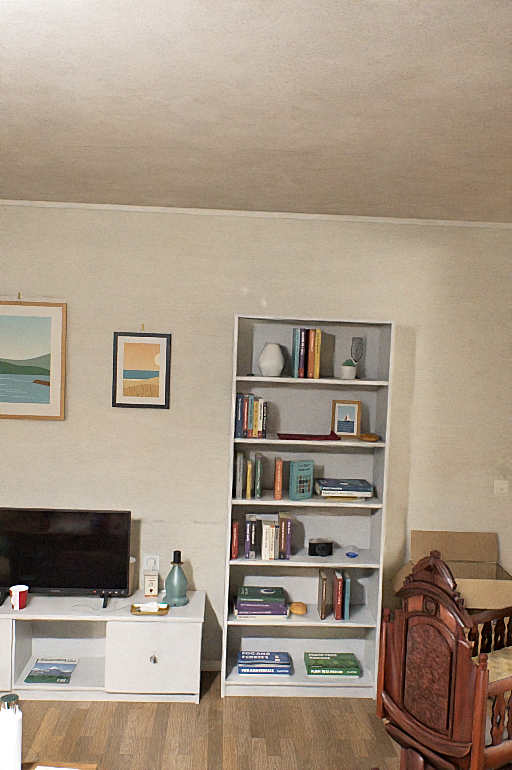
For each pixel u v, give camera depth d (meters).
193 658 3.779
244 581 4.142
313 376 3.862
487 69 1.818
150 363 4.052
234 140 2.577
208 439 4.113
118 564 3.894
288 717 3.713
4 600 3.892
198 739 3.481
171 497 4.126
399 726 3.080
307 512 4.132
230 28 1.632
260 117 2.292
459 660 2.808
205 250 4.043
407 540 4.204
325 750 3.429
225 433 4.115
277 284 4.074
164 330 4.062
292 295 4.081
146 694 3.813
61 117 2.376
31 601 3.892
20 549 3.865
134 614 3.755
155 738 3.475
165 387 4.062
